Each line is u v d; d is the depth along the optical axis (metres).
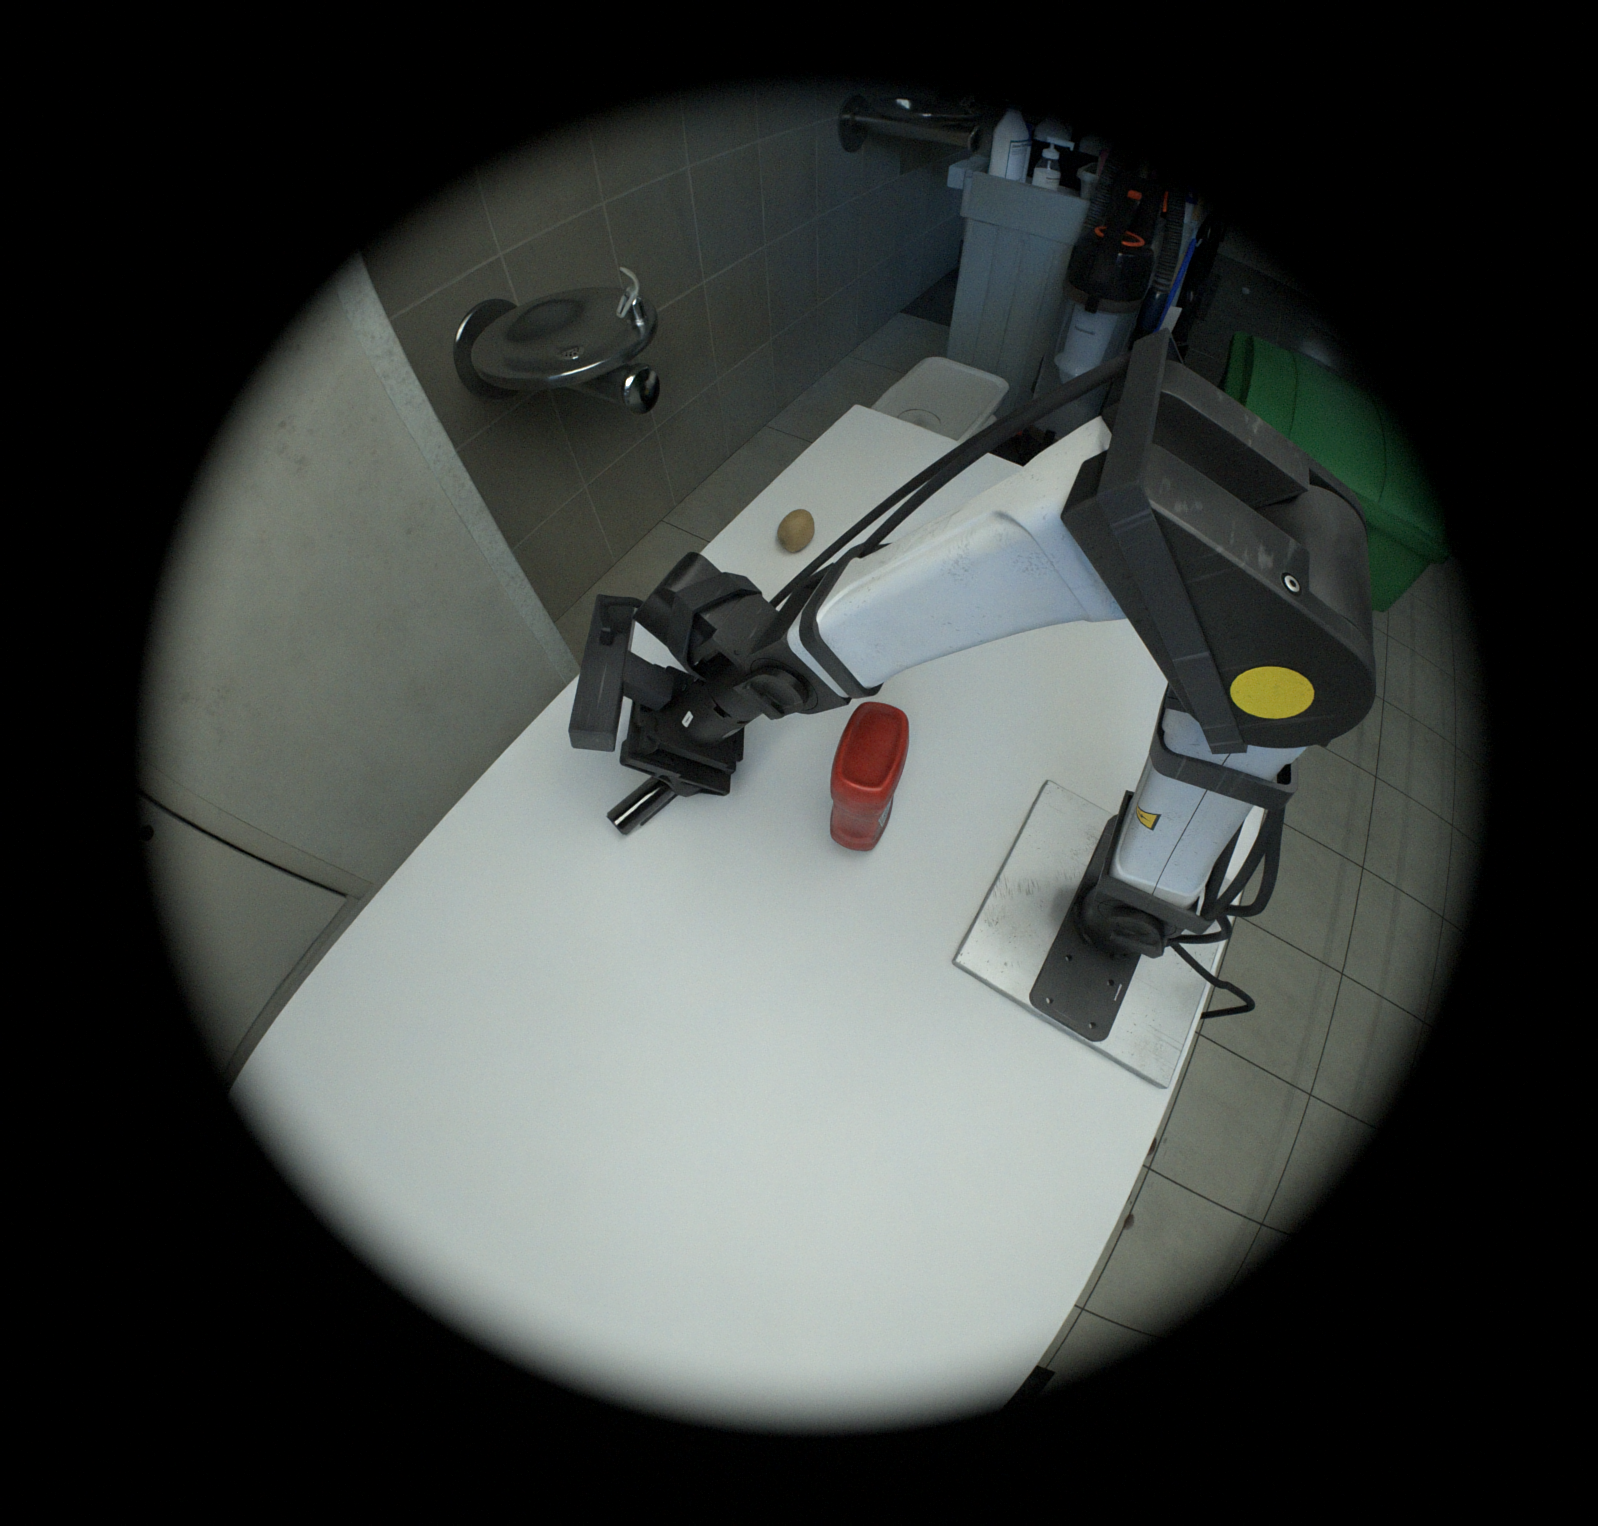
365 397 0.627
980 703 0.632
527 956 0.516
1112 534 0.170
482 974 0.508
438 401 1.110
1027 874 0.531
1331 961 1.251
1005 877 0.530
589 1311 0.387
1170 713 0.241
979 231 1.165
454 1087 0.463
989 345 1.368
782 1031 0.487
